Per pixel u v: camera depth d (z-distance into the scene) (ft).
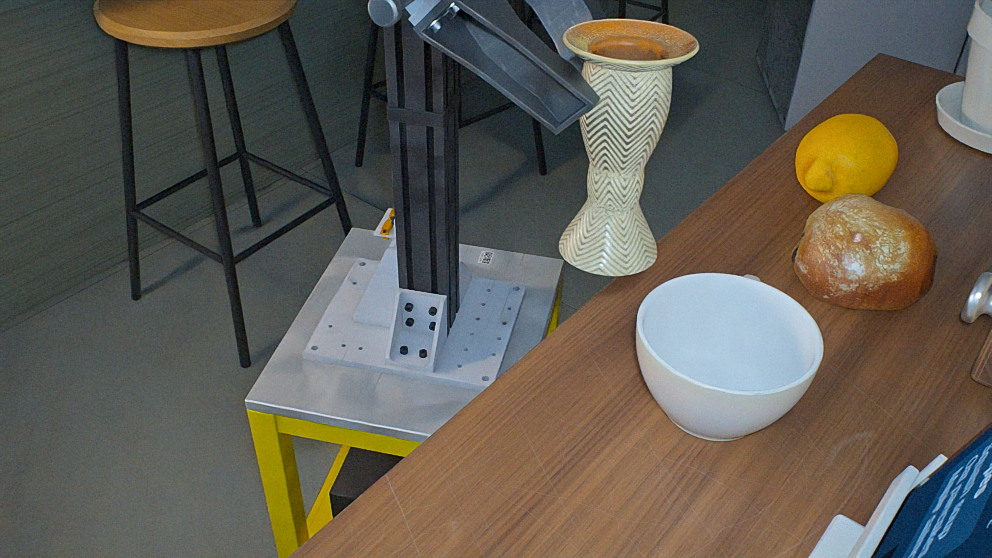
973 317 1.969
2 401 5.573
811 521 1.700
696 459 1.813
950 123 2.822
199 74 4.920
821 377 2.003
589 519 1.695
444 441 1.838
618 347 2.067
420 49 2.973
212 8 5.004
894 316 2.171
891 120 2.940
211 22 4.842
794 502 1.734
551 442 1.841
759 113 8.676
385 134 8.231
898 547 1.418
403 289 3.624
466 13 1.346
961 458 1.473
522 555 1.631
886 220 2.130
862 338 2.107
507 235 7.037
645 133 1.390
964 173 2.690
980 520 1.145
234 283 5.542
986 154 2.780
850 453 1.833
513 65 1.351
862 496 1.748
